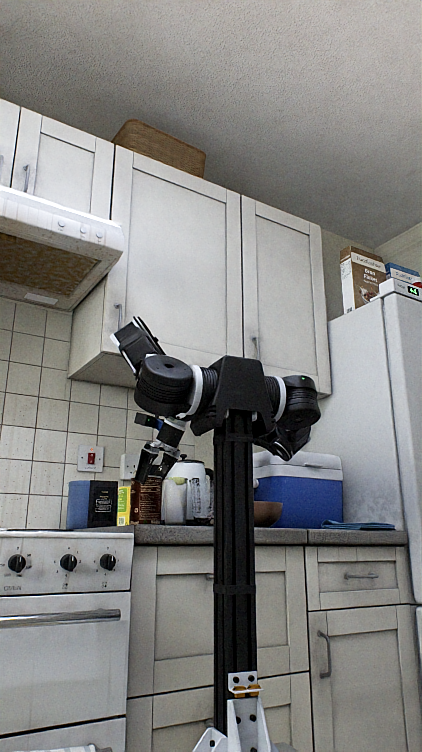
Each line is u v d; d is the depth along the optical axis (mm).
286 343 1974
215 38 1717
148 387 1055
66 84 1888
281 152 2213
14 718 971
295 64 1809
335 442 1985
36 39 1721
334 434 1996
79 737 1019
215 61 1798
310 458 1766
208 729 978
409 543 1655
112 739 1049
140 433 1921
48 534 1082
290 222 2141
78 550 1109
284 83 1884
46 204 1465
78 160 1697
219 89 1908
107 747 1041
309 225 2199
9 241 1475
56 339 1844
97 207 1682
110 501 1543
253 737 946
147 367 1050
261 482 1735
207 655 1228
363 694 1439
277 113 2014
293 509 1680
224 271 1903
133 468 1836
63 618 1000
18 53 1770
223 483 1084
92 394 1861
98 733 1038
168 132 2107
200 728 1184
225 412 1076
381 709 1458
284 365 1941
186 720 1165
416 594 1605
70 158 1683
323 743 1329
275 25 1674
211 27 1681
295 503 1689
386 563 1604
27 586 1048
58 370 1818
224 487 1066
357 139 2142
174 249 1810
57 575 1081
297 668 1344
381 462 1792
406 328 1847
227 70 1832
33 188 1582
